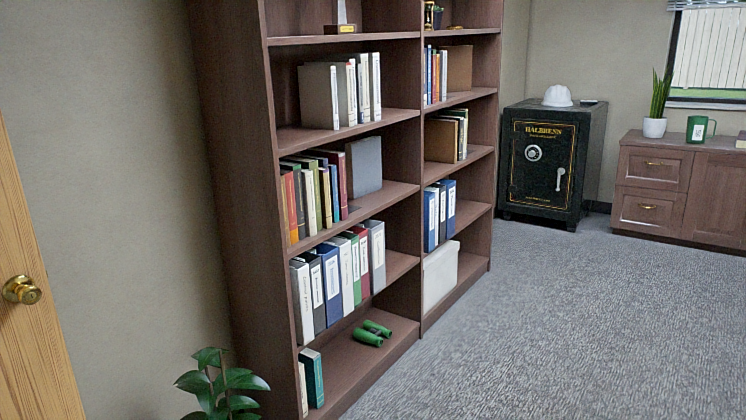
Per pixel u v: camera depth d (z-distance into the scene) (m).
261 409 1.927
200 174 1.675
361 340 2.360
